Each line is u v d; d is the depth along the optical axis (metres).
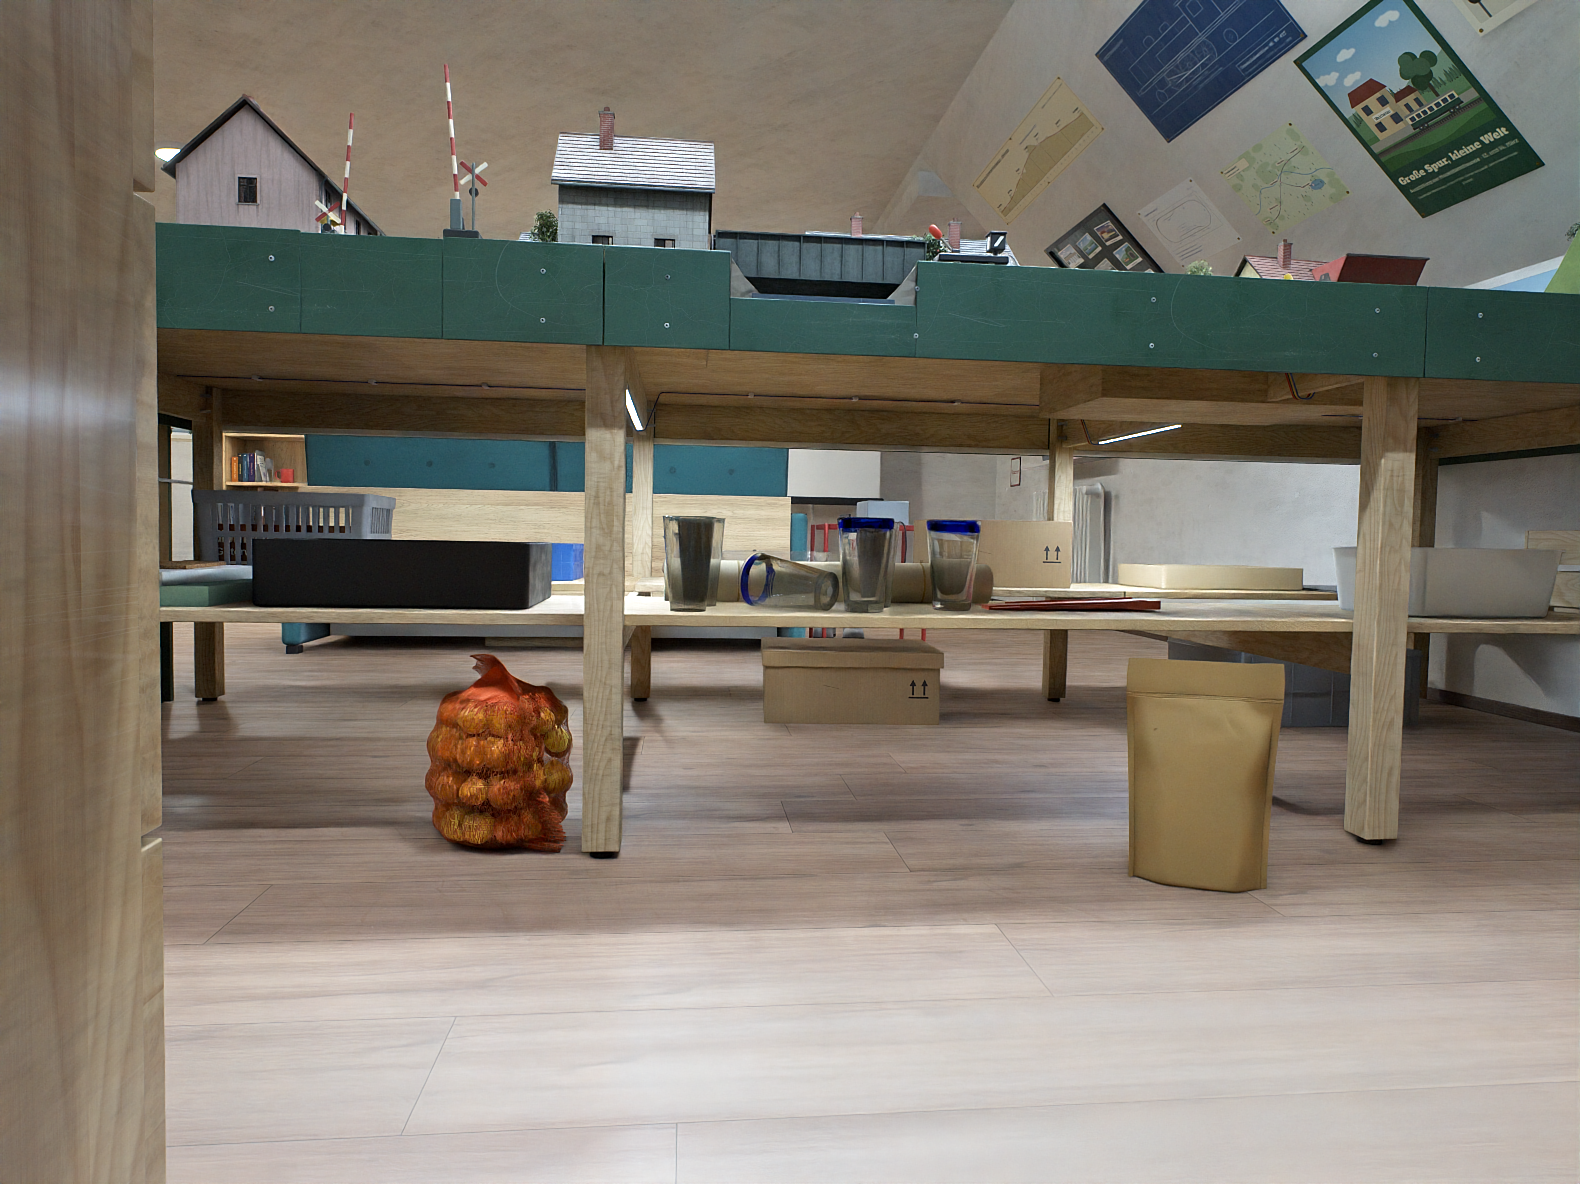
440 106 4.567
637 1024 0.951
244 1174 0.720
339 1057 0.881
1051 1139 0.780
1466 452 2.853
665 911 1.237
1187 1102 0.835
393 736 2.254
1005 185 4.599
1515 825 1.696
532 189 5.650
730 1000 1.004
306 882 1.315
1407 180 2.852
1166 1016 0.987
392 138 4.952
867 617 1.510
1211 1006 1.010
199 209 1.620
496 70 4.200
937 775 1.978
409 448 3.722
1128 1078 0.871
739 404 2.783
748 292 1.375
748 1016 0.971
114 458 0.317
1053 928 1.206
